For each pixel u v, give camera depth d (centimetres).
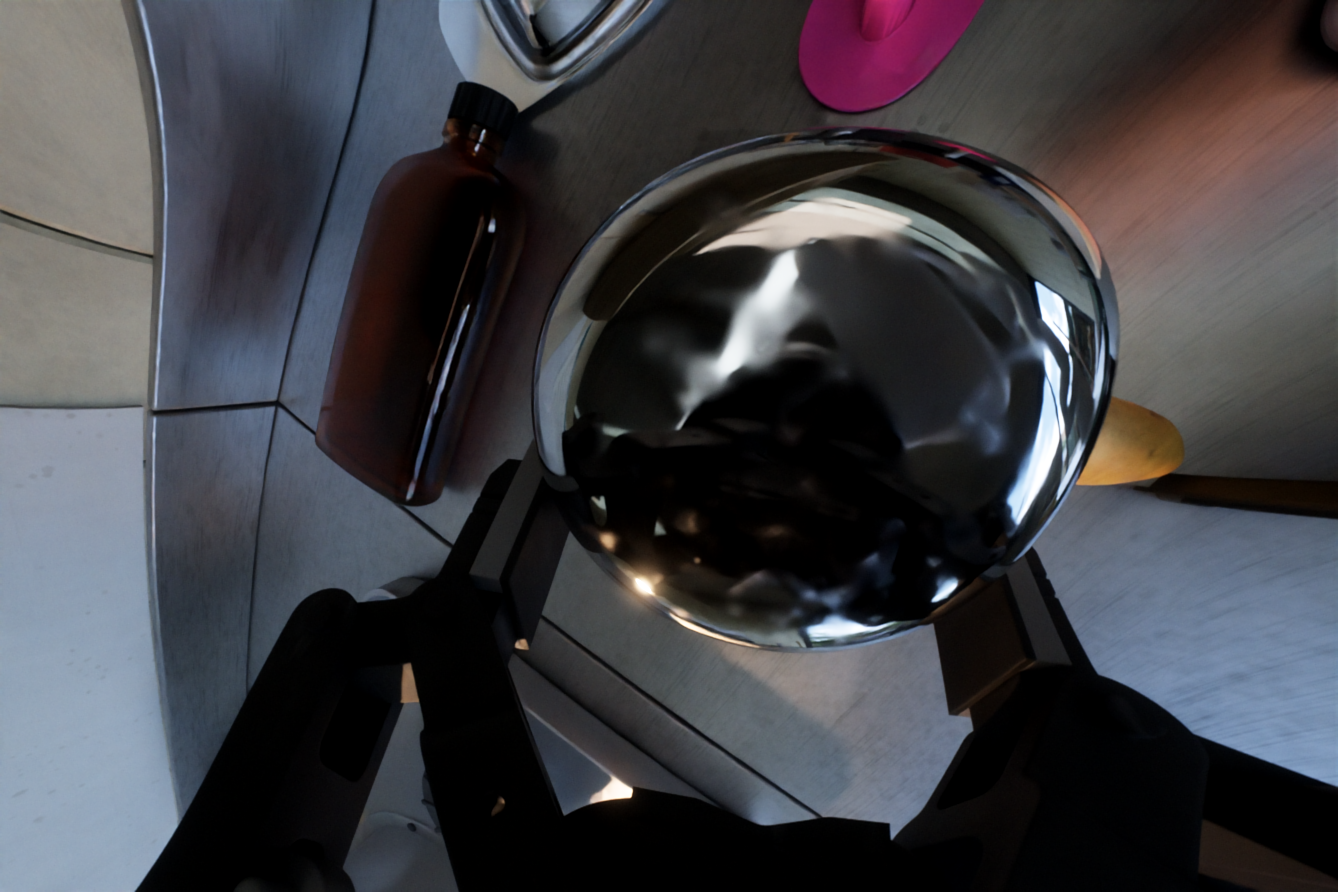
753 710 24.4
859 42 15.2
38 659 29.9
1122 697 5.2
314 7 21.9
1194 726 16.1
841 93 15.8
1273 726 15.4
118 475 28.1
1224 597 14.9
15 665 29.0
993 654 6.6
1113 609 16.1
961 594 6.3
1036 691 5.9
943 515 5.8
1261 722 15.5
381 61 24.4
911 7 14.4
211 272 25.3
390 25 23.6
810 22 15.6
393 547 33.2
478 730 5.4
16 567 25.9
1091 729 5.1
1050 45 13.8
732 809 26.4
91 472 26.5
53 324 21.8
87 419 24.8
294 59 22.3
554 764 30.7
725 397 6.0
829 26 15.4
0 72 18.0
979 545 5.8
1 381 21.6
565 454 7.3
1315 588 14.3
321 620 6.9
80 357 23.3
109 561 30.6
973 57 14.4
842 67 15.6
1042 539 16.7
